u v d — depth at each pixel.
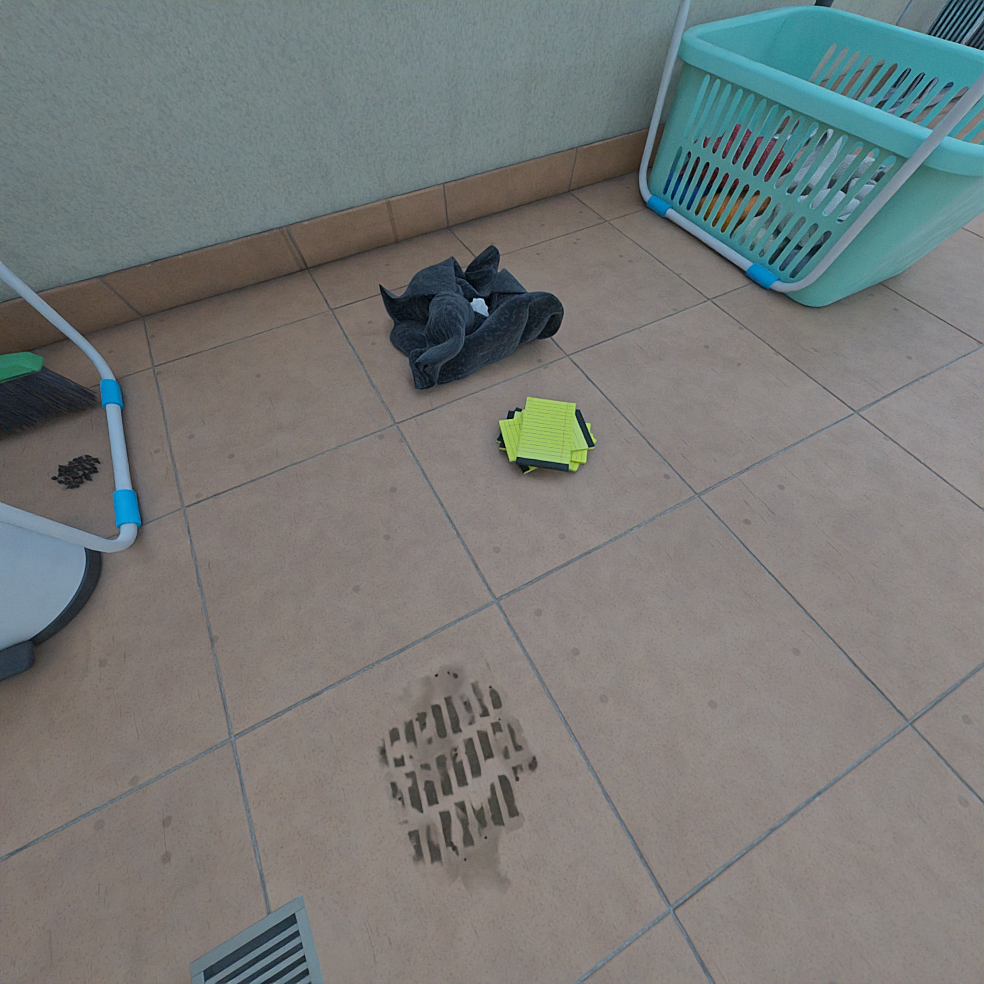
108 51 0.411
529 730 0.362
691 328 0.613
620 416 0.533
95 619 0.415
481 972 0.290
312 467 0.502
